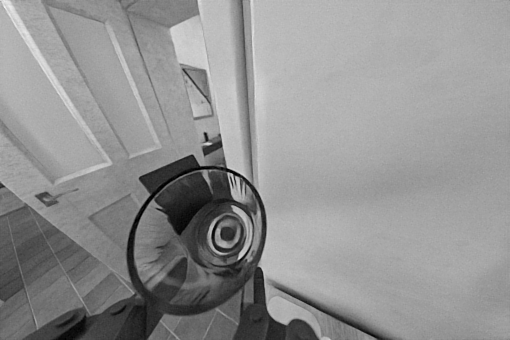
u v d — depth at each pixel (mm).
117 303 56
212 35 132
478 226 116
